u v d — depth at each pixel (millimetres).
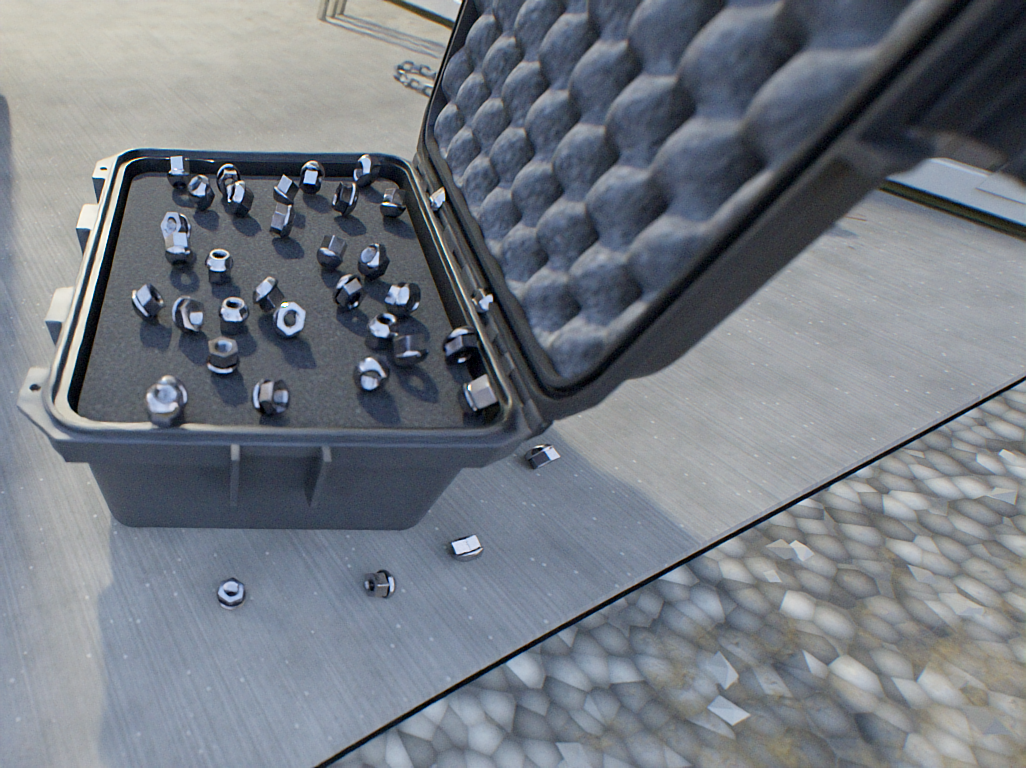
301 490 335
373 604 357
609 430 463
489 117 357
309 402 305
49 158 758
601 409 478
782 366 516
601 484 426
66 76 946
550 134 299
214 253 367
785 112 173
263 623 346
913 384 502
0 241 625
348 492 337
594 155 265
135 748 299
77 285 343
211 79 965
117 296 363
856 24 166
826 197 177
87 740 301
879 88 151
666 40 228
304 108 897
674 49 229
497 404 288
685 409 480
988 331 549
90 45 1045
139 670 325
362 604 357
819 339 541
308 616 350
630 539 395
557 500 415
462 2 396
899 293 588
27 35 1062
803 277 606
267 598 357
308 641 339
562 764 306
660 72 229
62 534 384
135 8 1198
